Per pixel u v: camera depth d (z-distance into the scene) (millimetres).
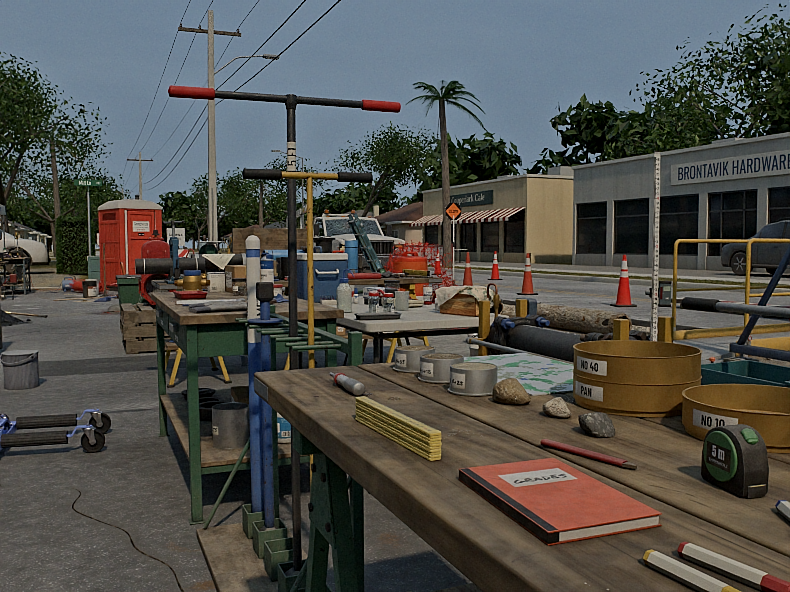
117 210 17333
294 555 2096
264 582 2215
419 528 736
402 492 775
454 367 1263
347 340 1893
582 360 1132
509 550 605
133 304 8262
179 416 3544
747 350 6427
